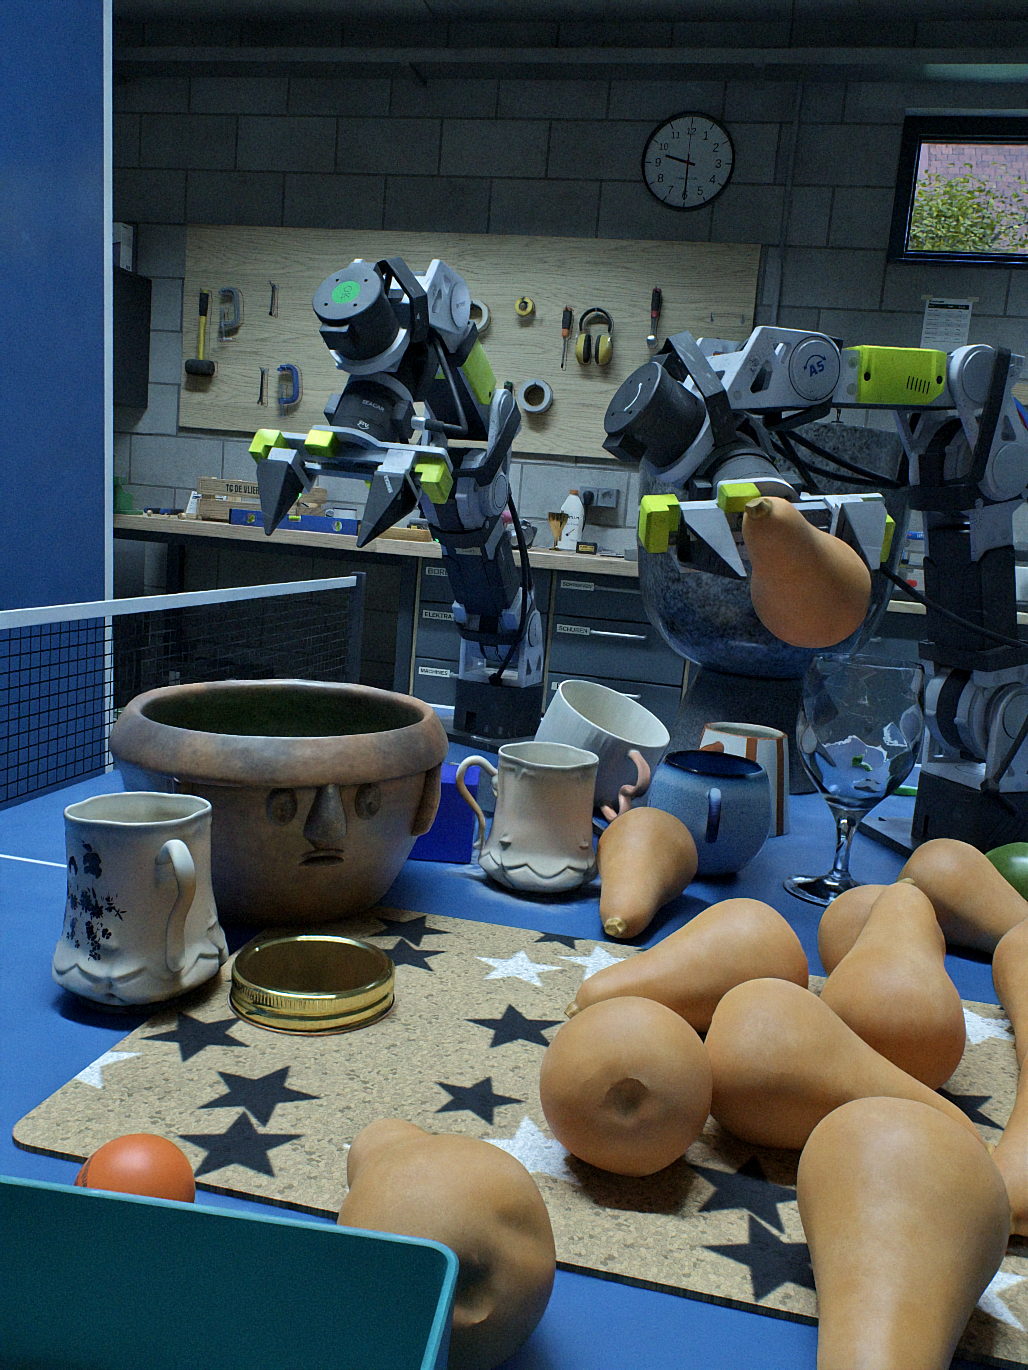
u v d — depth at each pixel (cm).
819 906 80.1
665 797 83.5
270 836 62.9
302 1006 53.6
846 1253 34.8
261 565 444.5
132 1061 50.0
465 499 107.8
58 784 147.4
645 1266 39.2
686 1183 44.4
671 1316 37.3
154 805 59.5
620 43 391.5
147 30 426.7
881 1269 33.9
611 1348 35.6
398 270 89.4
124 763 64.3
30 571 138.4
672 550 72.8
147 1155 37.1
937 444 87.6
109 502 153.7
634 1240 40.6
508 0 381.5
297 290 425.1
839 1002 51.7
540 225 405.1
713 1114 46.7
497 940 67.8
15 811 86.1
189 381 438.9
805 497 73.3
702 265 393.2
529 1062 53.0
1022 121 374.1
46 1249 31.9
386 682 431.6
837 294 386.9
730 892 81.6
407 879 78.3
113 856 53.3
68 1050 51.1
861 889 62.3
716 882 83.6
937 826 94.3
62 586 144.9
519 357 410.7
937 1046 49.7
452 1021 56.6
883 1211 35.3
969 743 91.5
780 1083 44.6
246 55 401.6
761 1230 41.8
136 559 448.8
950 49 354.0
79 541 147.7
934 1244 34.6
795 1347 36.4
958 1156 36.6
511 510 116.1
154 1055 50.7
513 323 409.6
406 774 65.5
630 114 393.8
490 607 120.5
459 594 120.5
